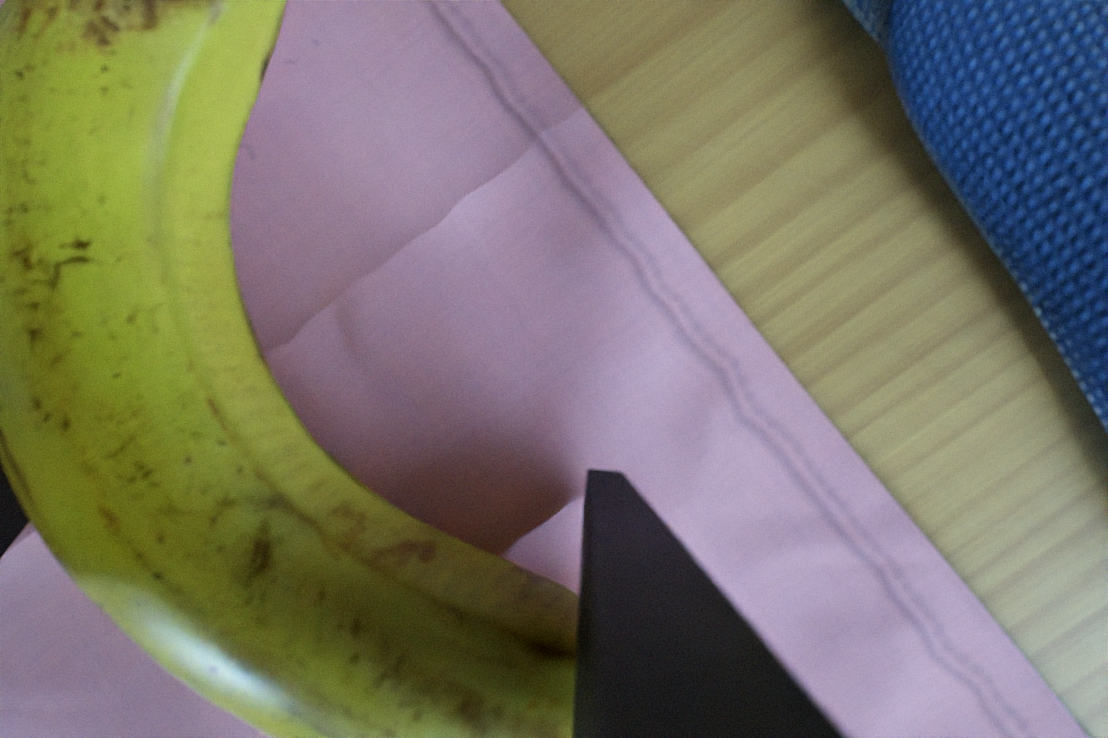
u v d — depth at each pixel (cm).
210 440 7.7
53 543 7.5
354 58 10.2
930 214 9.4
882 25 8.8
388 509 8.7
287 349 10.2
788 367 9.6
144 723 10.5
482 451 10.0
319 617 7.3
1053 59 8.3
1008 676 9.3
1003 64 8.4
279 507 7.7
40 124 7.5
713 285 9.6
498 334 9.9
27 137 7.5
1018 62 8.4
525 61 9.9
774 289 9.6
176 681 10.4
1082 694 9.2
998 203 8.8
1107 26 8.3
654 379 9.7
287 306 10.3
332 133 10.2
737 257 9.7
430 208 10.0
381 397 10.1
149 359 7.6
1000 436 9.3
